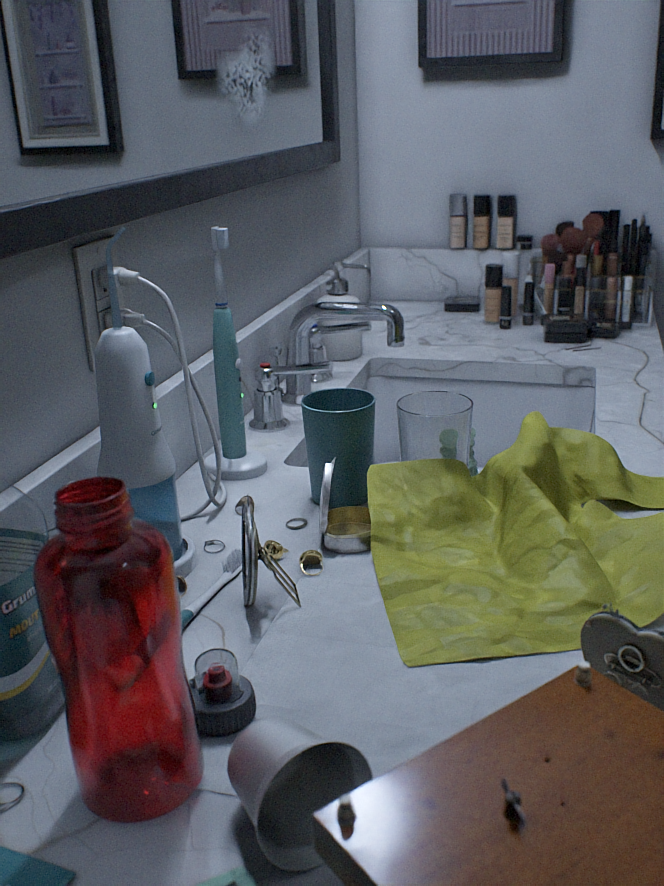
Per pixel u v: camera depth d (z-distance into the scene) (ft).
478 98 5.186
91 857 1.560
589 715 1.439
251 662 2.088
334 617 2.254
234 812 1.649
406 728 1.844
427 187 5.457
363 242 5.697
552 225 5.335
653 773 1.311
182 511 2.883
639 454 3.176
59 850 1.577
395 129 5.382
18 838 1.606
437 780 1.319
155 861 1.547
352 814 1.244
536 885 1.136
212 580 2.459
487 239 5.393
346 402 2.937
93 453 2.567
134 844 1.585
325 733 1.843
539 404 4.350
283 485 3.045
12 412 2.300
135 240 2.866
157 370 3.077
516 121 5.175
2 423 2.262
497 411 4.419
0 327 2.229
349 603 2.315
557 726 1.418
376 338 4.835
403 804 1.277
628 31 4.843
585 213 5.257
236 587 2.419
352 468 2.795
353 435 2.749
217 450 2.790
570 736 1.395
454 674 2.006
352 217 5.456
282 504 2.903
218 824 1.623
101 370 2.269
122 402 2.281
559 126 5.120
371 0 5.149
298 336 3.744
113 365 2.251
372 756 1.773
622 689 1.497
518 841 1.205
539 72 5.044
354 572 2.462
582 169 5.172
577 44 4.937
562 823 1.230
